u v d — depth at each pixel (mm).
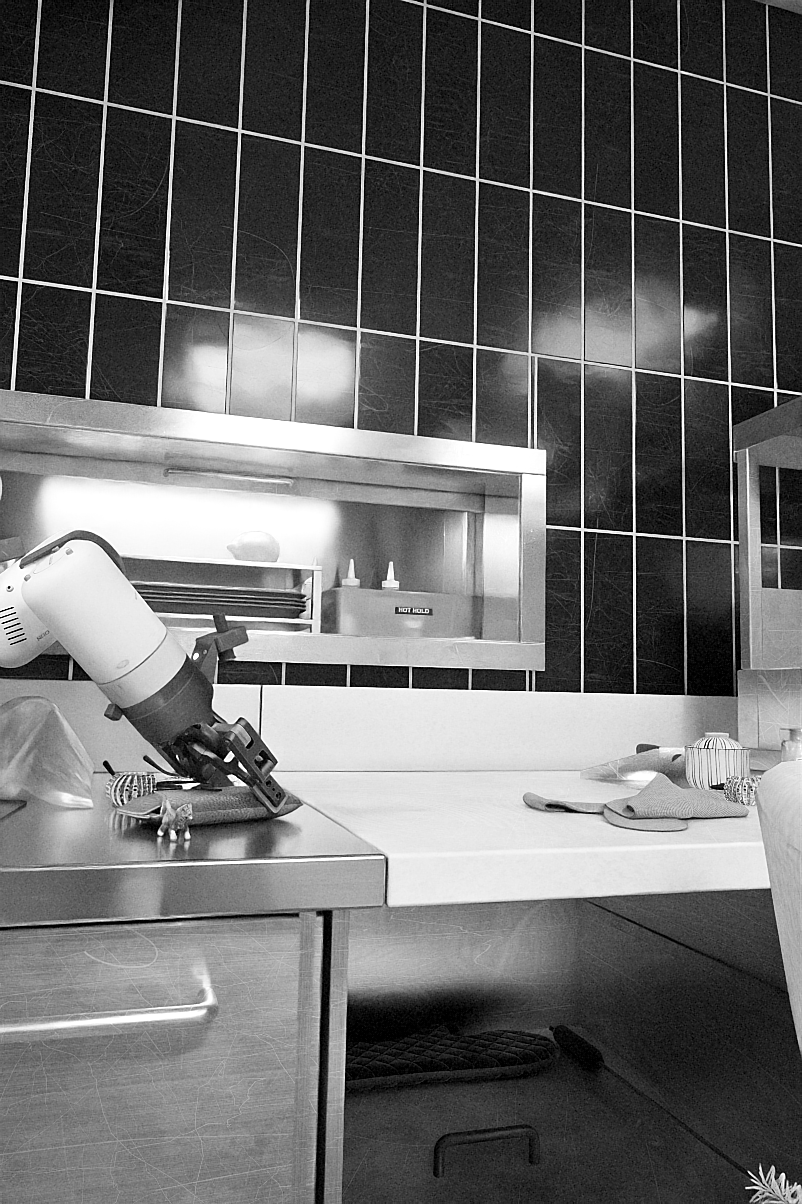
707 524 1632
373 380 1465
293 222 1450
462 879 681
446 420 1497
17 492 1857
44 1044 613
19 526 1852
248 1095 649
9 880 589
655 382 1628
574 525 1551
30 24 1354
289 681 1378
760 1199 923
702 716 1565
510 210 1572
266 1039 656
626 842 745
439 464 1474
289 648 1370
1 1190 597
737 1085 1061
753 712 1343
